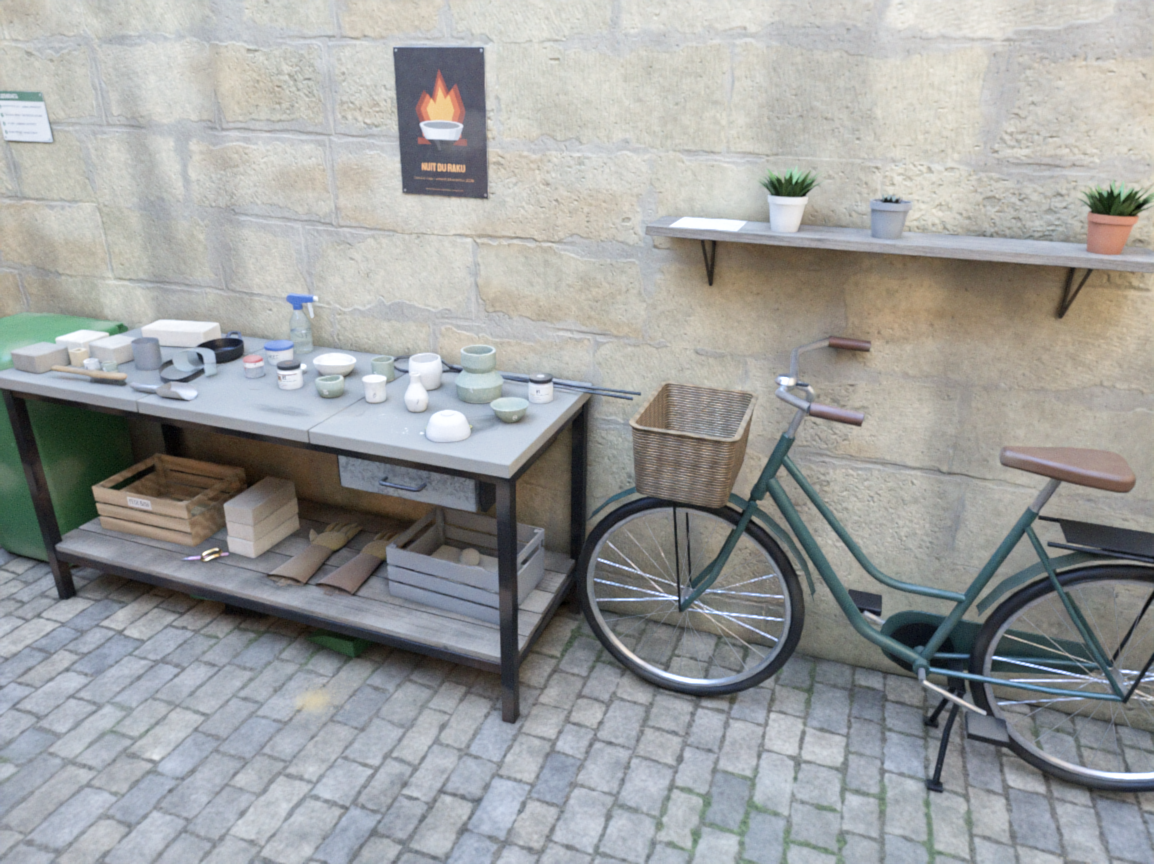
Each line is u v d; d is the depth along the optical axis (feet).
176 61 8.780
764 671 7.785
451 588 8.090
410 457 6.961
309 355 9.200
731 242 7.500
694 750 7.543
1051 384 7.030
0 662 8.517
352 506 10.283
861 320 7.365
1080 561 6.394
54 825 6.664
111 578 9.957
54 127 9.685
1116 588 7.475
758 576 8.687
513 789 7.083
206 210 9.372
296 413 7.592
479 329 8.736
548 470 9.081
